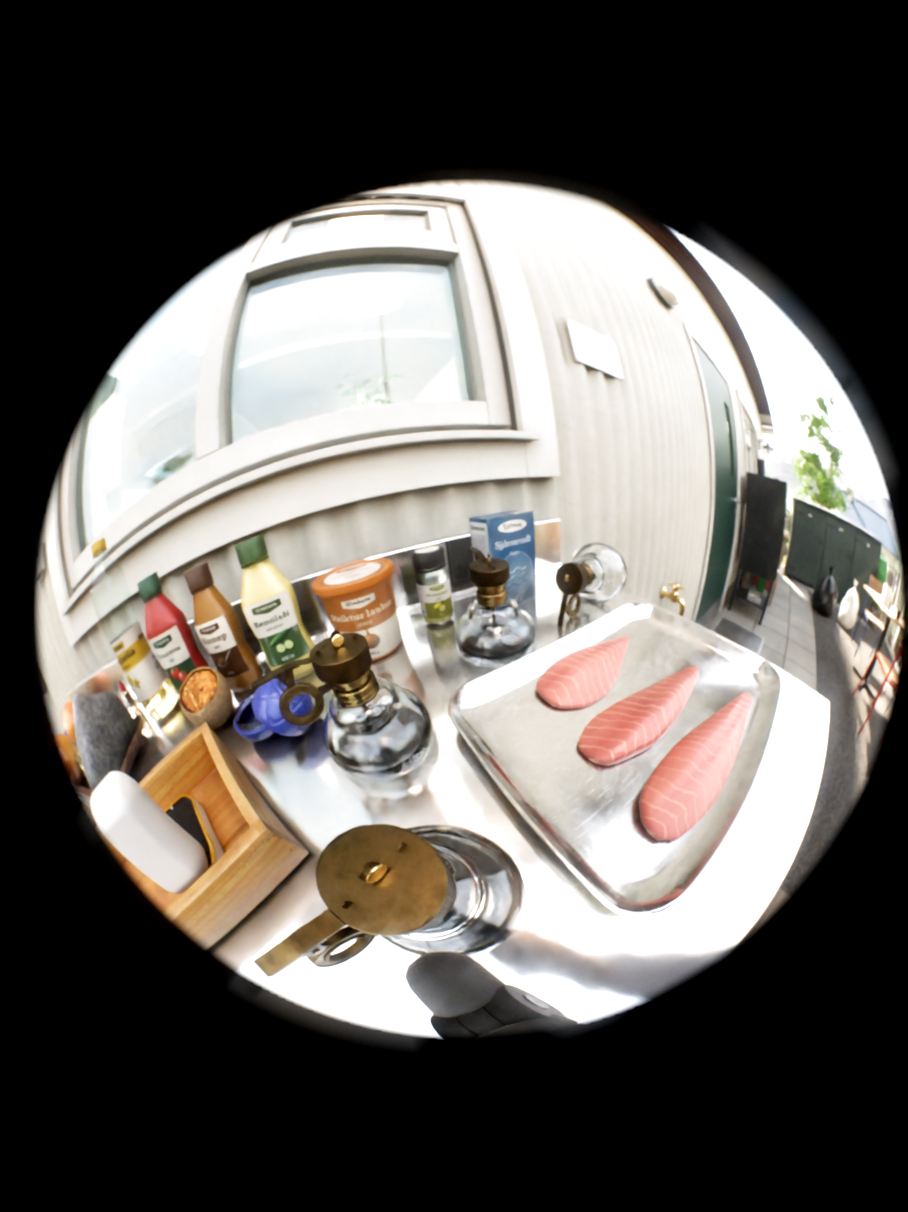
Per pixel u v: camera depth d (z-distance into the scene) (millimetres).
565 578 316
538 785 154
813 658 843
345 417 324
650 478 666
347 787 165
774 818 52
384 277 565
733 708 147
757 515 1230
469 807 150
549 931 62
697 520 958
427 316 1105
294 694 143
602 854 98
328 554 390
